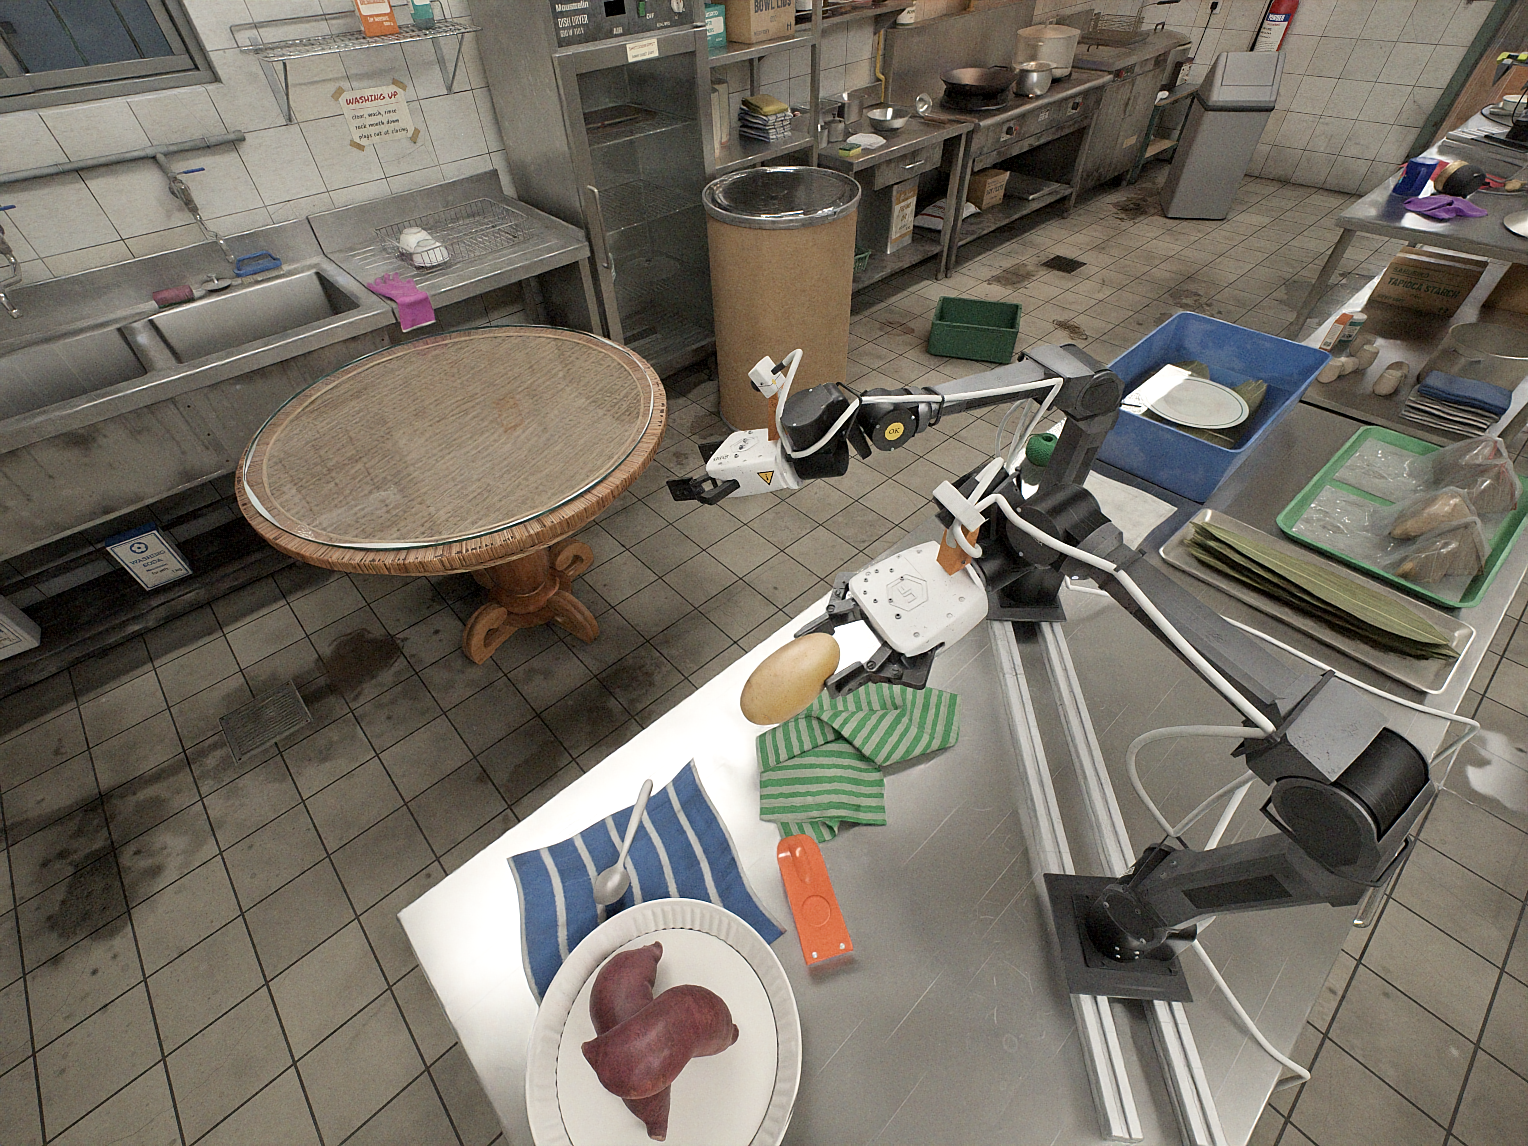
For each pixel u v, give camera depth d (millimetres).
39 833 1851
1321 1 4424
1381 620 1103
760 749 1018
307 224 2345
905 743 995
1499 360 2502
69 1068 1481
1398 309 3175
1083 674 1098
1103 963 780
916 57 3774
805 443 789
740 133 3156
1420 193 2464
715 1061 757
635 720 2023
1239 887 587
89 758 2004
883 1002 794
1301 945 821
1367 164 4624
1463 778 1815
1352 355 2906
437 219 2601
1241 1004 782
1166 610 537
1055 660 1082
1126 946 747
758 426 2945
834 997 799
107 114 1970
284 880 1736
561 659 2191
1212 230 4411
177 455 1937
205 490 2599
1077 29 3954
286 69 2005
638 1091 642
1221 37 4845
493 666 2181
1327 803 470
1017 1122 716
